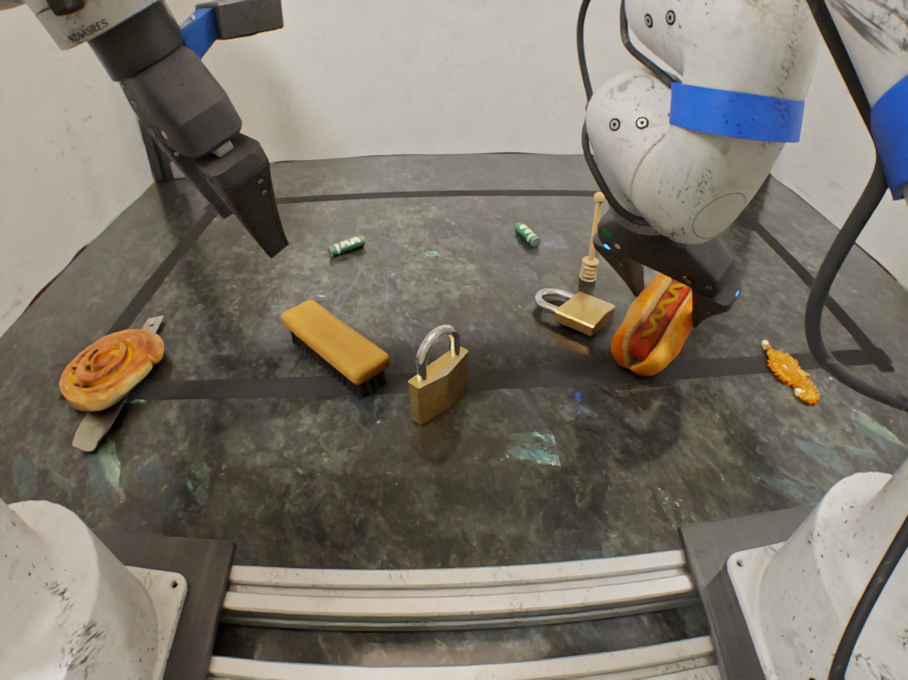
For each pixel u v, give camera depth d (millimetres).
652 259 413
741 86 202
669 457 390
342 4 775
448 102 894
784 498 351
